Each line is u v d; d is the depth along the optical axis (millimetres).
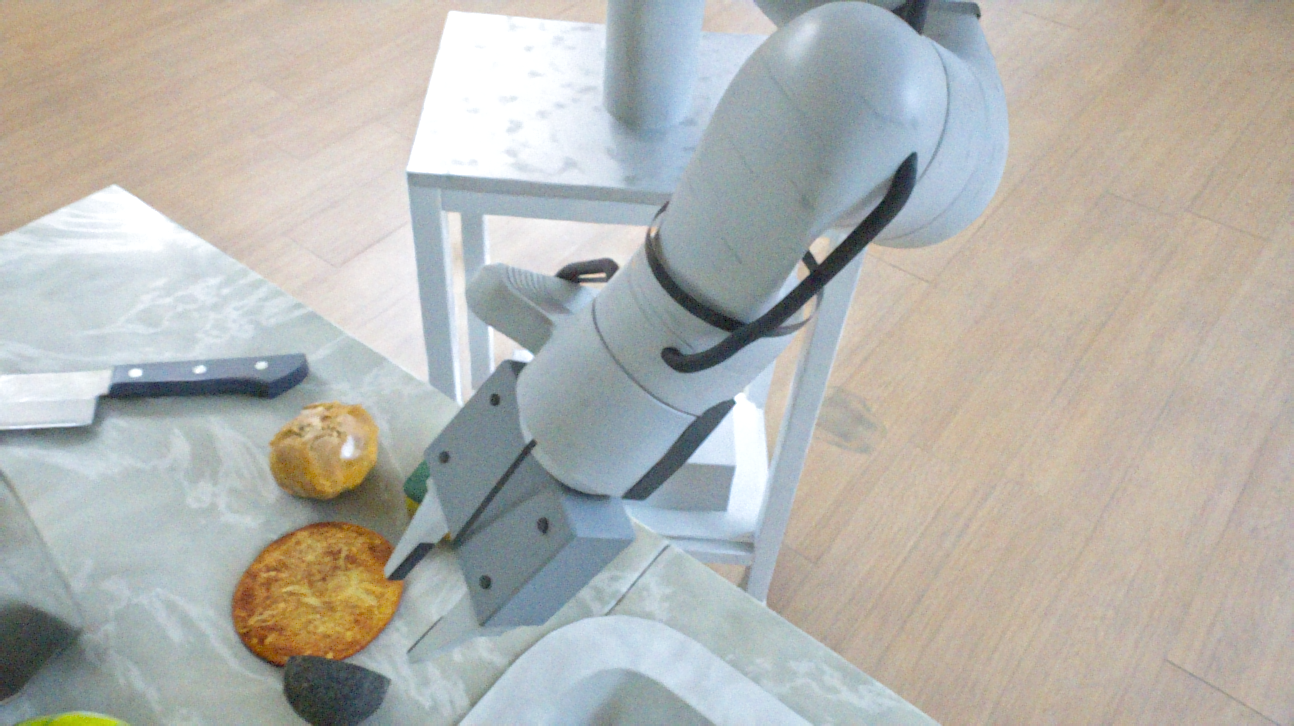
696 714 597
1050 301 2104
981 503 1751
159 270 816
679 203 391
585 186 984
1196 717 1527
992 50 2750
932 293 2101
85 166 2202
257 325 783
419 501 649
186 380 722
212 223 2111
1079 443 1855
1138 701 1535
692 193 384
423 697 594
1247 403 1946
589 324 420
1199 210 2327
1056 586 1652
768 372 1532
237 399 734
